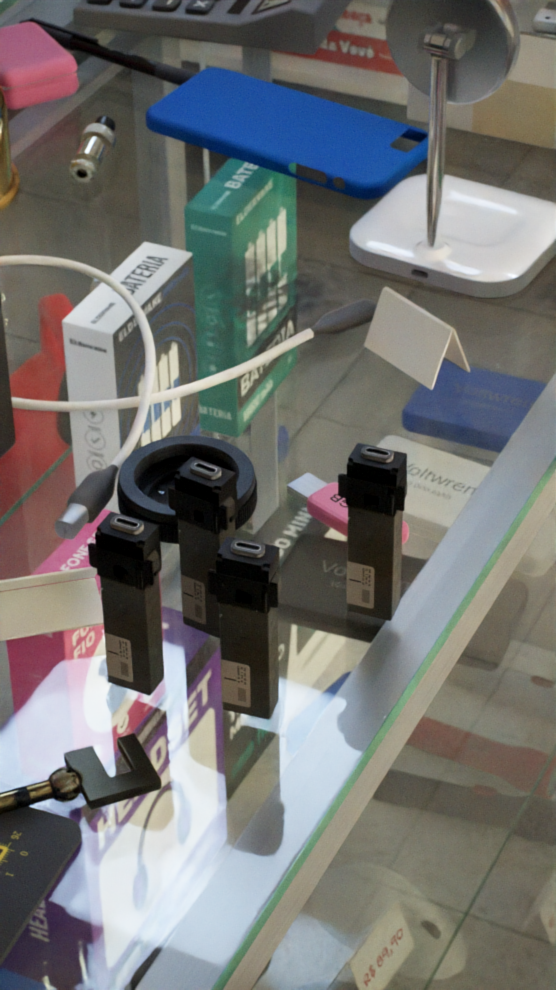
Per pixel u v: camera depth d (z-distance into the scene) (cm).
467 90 93.7
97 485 84.4
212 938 68.2
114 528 72.7
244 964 68.0
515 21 91.6
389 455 75.6
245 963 68.0
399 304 92.7
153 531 72.6
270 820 72.4
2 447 87.2
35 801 71.3
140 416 89.0
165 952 67.8
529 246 98.9
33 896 68.3
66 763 72.7
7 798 70.9
